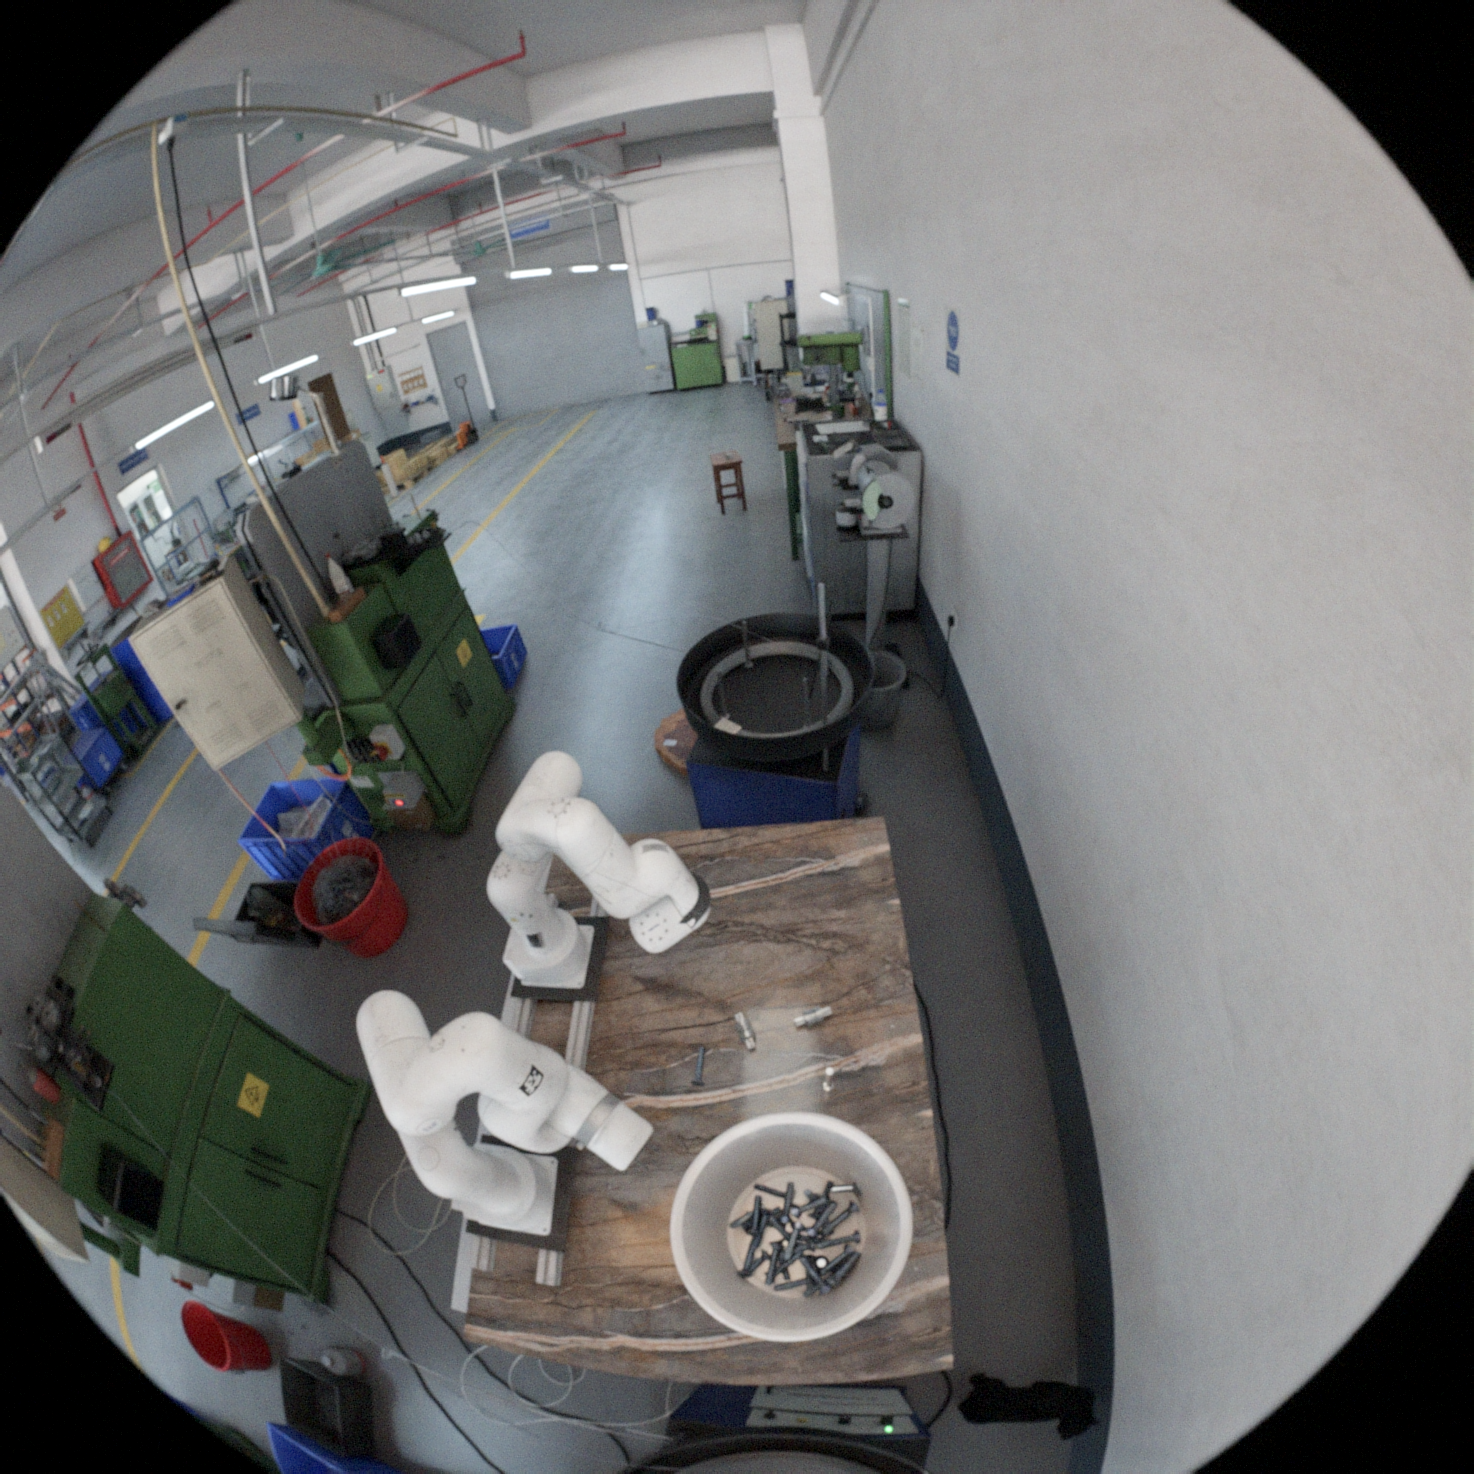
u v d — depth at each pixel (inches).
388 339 360.93
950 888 82.80
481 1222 27.56
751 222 314.48
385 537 81.55
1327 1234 11.49
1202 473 30.60
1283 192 12.70
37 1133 16.66
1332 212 9.81
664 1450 19.07
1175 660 37.47
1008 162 43.69
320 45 43.13
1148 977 40.58
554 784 31.16
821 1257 26.05
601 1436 33.23
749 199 303.59
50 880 31.13
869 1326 22.56
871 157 100.24
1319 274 13.64
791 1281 24.82
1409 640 14.85
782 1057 36.31
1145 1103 37.54
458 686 105.12
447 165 158.41
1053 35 23.06
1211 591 31.97
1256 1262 16.60
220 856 104.13
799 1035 37.31
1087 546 50.06
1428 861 13.33
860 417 153.34
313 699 86.50
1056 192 37.35
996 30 30.57
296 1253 41.92
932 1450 28.29
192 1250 27.07
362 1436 24.39
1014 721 75.36
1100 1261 36.99
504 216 153.95
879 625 114.05
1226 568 29.91
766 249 326.76
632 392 394.90
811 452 114.96
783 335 265.99
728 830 51.36
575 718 123.15
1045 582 61.28
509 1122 21.96
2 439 88.14
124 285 90.05
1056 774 62.04
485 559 196.36
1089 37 19.10
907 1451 19.60
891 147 83.37
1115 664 47.17
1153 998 39.33
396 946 85.52
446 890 93.37
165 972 39.32
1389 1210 7.11
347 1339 38.19
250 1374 26.21
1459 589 10.79
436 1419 31.66
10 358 66.24
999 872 83.26
